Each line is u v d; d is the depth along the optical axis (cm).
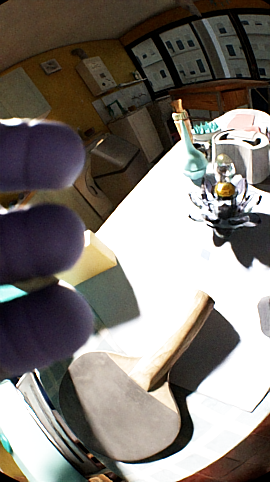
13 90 62.2
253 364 7.5
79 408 9.4
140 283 18.3
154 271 18.4
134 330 14.9
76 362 13.2
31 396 12.8
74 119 146.7
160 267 18.3
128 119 154.9
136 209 26.8
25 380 15.4
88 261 19.1
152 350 10.5
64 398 10.6
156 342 10.9
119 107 165.9
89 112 155.3
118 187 122.4
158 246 20.3
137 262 20.3
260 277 11.9
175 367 10.8
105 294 19.5
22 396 12.4
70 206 133.8
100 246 19.1
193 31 55.7
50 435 6.7
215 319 12.0
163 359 9.6
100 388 10.5
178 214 21.9
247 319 10.3
